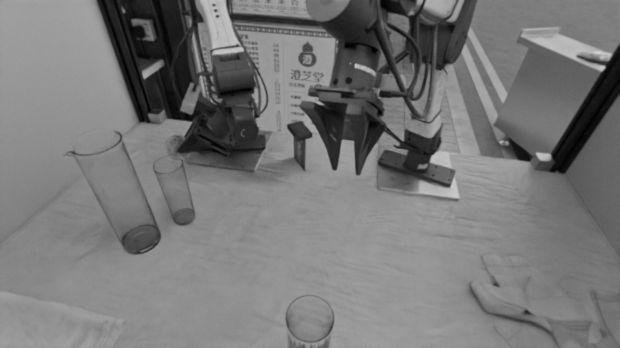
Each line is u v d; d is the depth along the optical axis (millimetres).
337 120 457
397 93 395
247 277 650
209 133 740
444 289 634
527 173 911
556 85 2172
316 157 957
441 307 606
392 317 591
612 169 747
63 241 713
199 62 1492
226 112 716
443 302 614
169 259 681
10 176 705
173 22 1455
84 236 724
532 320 569
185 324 577
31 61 716
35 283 635
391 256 692
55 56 769
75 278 644
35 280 640
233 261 678
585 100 809
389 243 719
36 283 635
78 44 826
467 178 891
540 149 2351
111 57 939
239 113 656
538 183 879
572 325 574
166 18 1451
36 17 713
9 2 656
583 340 552
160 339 557
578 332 565
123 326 571
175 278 647
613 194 735
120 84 989
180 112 1756
